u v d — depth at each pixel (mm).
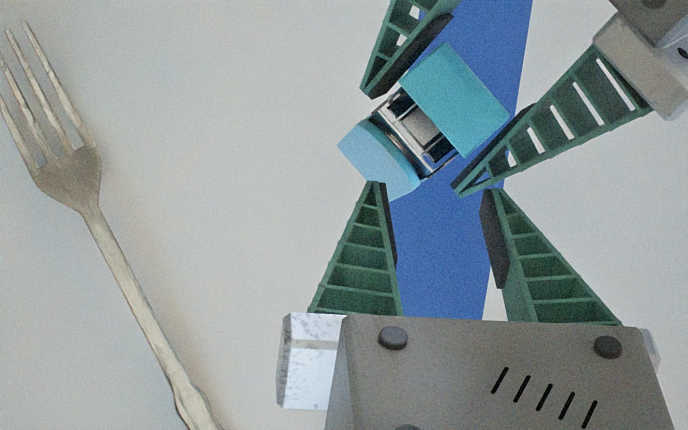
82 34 522
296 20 526
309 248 502
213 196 506
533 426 297
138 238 501
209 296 496
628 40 368
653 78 367
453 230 505
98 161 501
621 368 314
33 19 523
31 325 492
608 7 530
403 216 506
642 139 516
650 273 503
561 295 371
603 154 514
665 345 495
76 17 524
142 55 520
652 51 366
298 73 520
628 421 301
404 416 295
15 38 521
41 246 500
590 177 512
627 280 502
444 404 299
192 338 492
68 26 523
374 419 293
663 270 503
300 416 486
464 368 308
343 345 314
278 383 341
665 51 367
